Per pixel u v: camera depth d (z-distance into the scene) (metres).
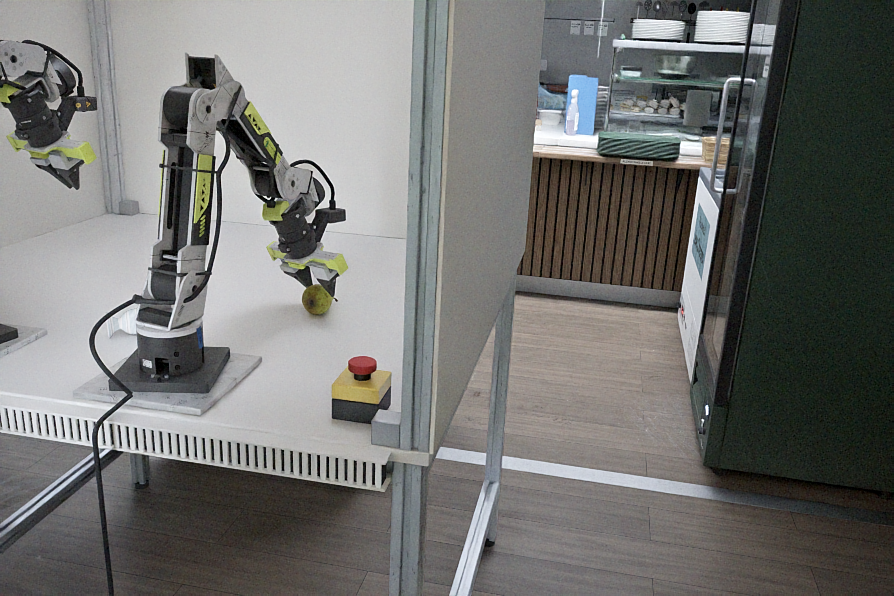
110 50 2.080
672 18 6.489
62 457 2.623
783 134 2.308
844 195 2.324
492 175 1.279
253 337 1.374
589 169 4.308
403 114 1.991
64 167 1.343
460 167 0.985
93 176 2.130
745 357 2.533
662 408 3.205
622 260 4.424
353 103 2.008
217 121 1.223
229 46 2.027
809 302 2.439
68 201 2.040
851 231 2.351
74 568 2.096
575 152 4.096
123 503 2.390
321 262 1.418
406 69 1.955
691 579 2.179
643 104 6.118
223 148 2.116
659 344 3.897
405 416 1.010
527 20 1.528
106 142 2.145
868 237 2.346
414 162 0.906
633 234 4.367
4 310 1.440
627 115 6.054
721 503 2.553
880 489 2.573
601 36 6.644
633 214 4.334
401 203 2.064
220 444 1.048
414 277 0.949
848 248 2.367
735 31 4.267
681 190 4.242
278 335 1.389
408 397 1.000
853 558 2.307
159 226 1.158
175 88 1.117
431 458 1.041
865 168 2.290
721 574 2.206
